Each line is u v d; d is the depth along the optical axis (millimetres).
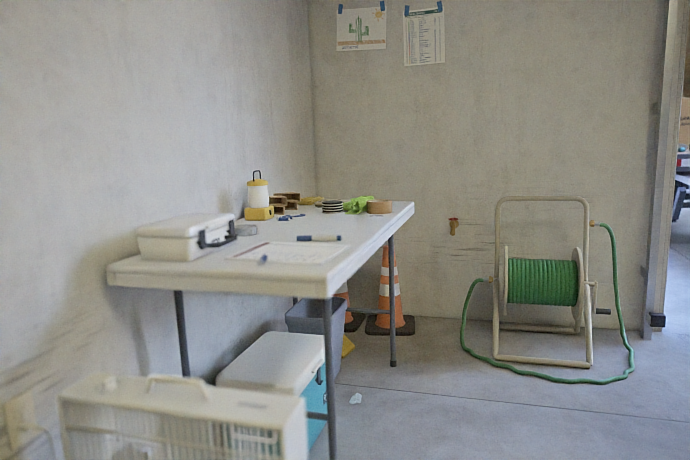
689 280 3458
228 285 1239
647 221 2543
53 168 1221
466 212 2791
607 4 2419
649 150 2482
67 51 1255
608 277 2644
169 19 1641
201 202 1839
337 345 2212
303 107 2790
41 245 1193
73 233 1283
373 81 2804
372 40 2762
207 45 1858
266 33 2328
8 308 1115
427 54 2694
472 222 2792
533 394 2049
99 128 1360
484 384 2145
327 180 2988
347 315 2858
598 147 2544
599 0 2426
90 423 1054
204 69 1842
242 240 1600
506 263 2346
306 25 2811
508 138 2658
